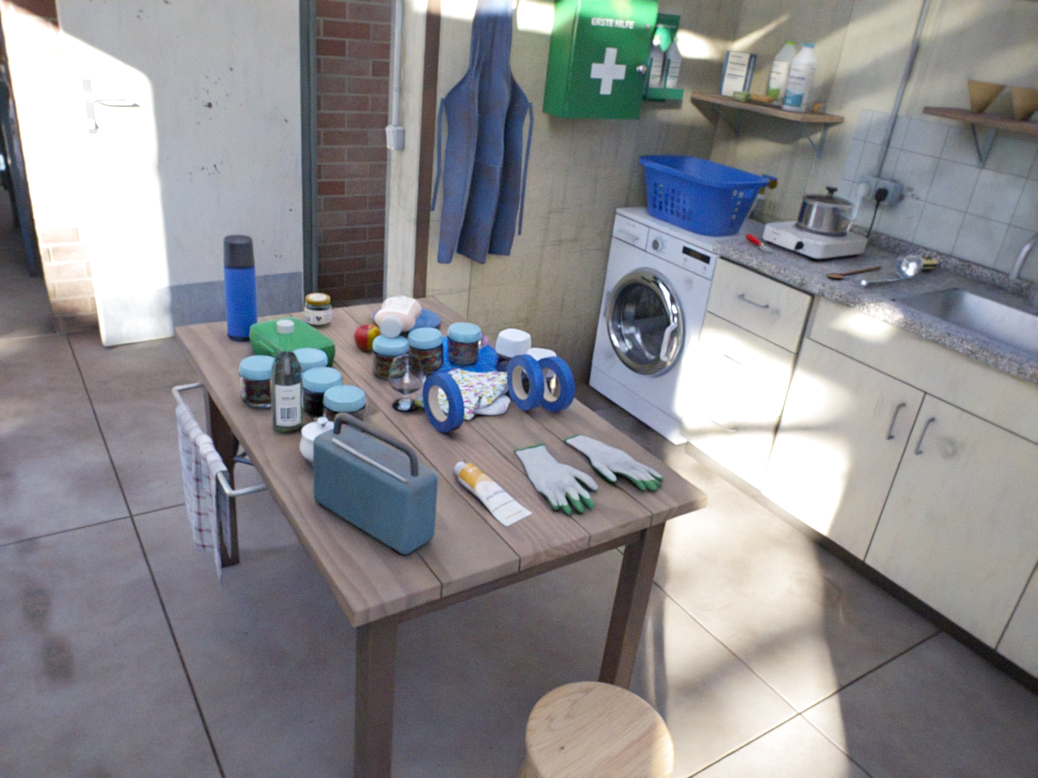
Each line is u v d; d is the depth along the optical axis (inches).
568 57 112.44
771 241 112.13
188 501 77.41
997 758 80.16
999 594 86.98
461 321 92.07
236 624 85.88
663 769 54.04
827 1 119.05
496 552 54.82
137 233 136.80
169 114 132.17
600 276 140.25
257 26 134.74
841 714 83.24
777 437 109.01
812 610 97.59
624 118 121.04
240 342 80.89
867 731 81.56
